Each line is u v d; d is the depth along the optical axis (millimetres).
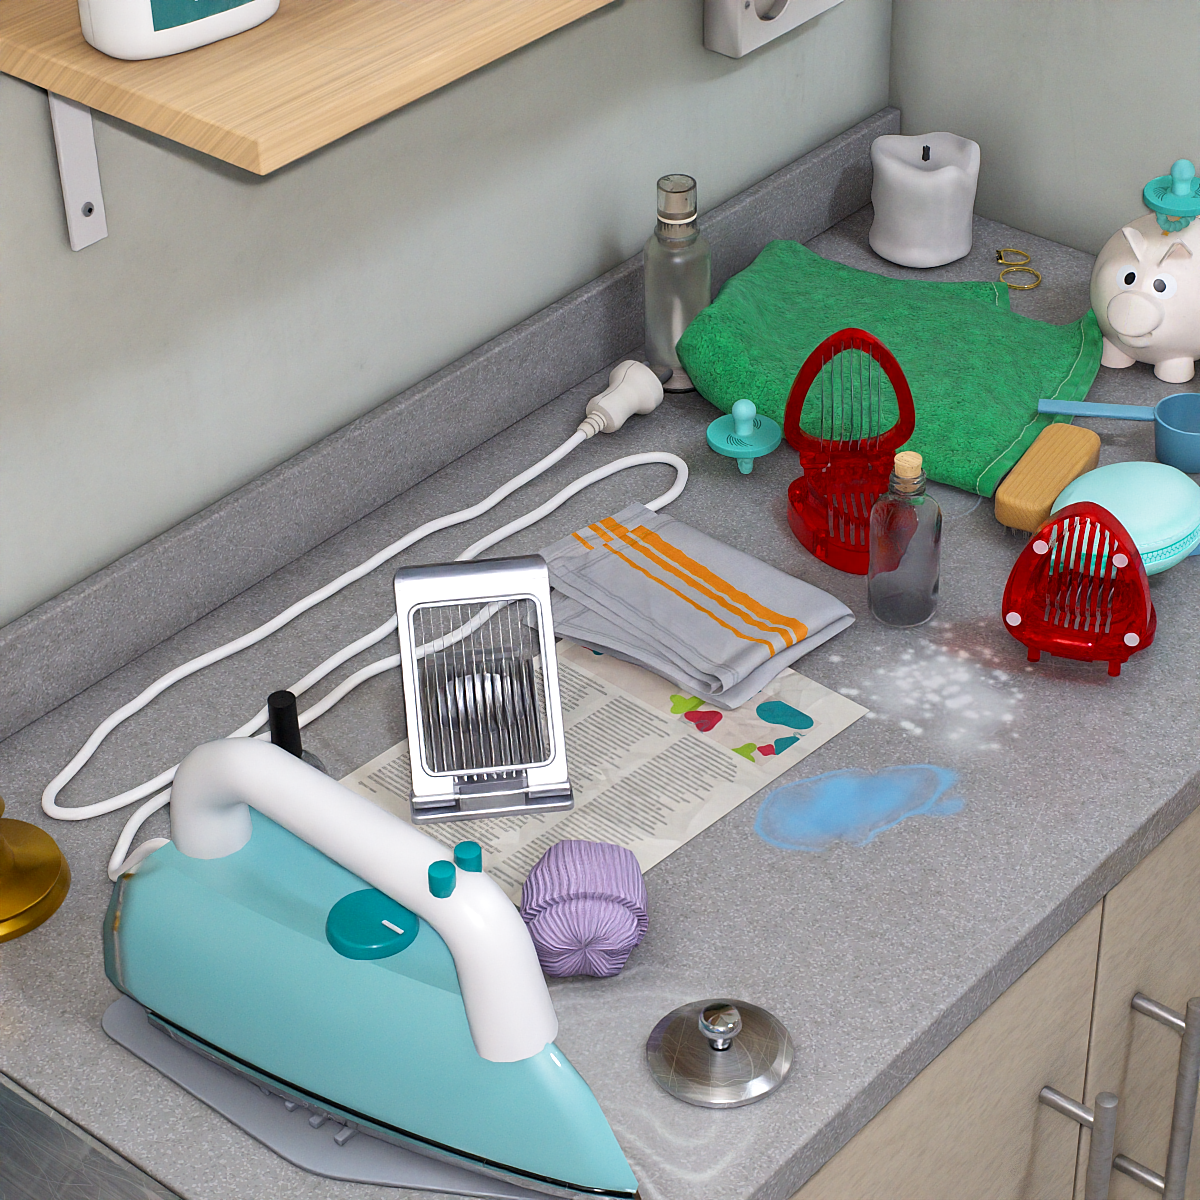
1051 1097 1510
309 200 1555
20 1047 1315
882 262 1914
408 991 1224
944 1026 1329
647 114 1766
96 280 1452
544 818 1440
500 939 1179
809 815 1438
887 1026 1312
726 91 1823
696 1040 1296
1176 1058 1664
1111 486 1577
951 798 1447
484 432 1733
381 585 1615
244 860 1293
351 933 1240
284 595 1609
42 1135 1294
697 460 1716
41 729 1513
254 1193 1237
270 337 1571
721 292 1768
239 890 1276
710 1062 1284
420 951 1240
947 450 1680
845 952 1354
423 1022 1219
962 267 1905
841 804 1444
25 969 1358
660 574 1602
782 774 1466
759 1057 1287
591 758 1479
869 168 1965
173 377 1523
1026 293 1874
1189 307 1740
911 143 1905
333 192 1567
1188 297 1738
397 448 1672
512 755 1444
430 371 1692
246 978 1260
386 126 1581
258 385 1578
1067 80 1869
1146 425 1736
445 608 1595
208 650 1568
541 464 1701
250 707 1524
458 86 1617
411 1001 1222
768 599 1578
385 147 1587
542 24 1302
